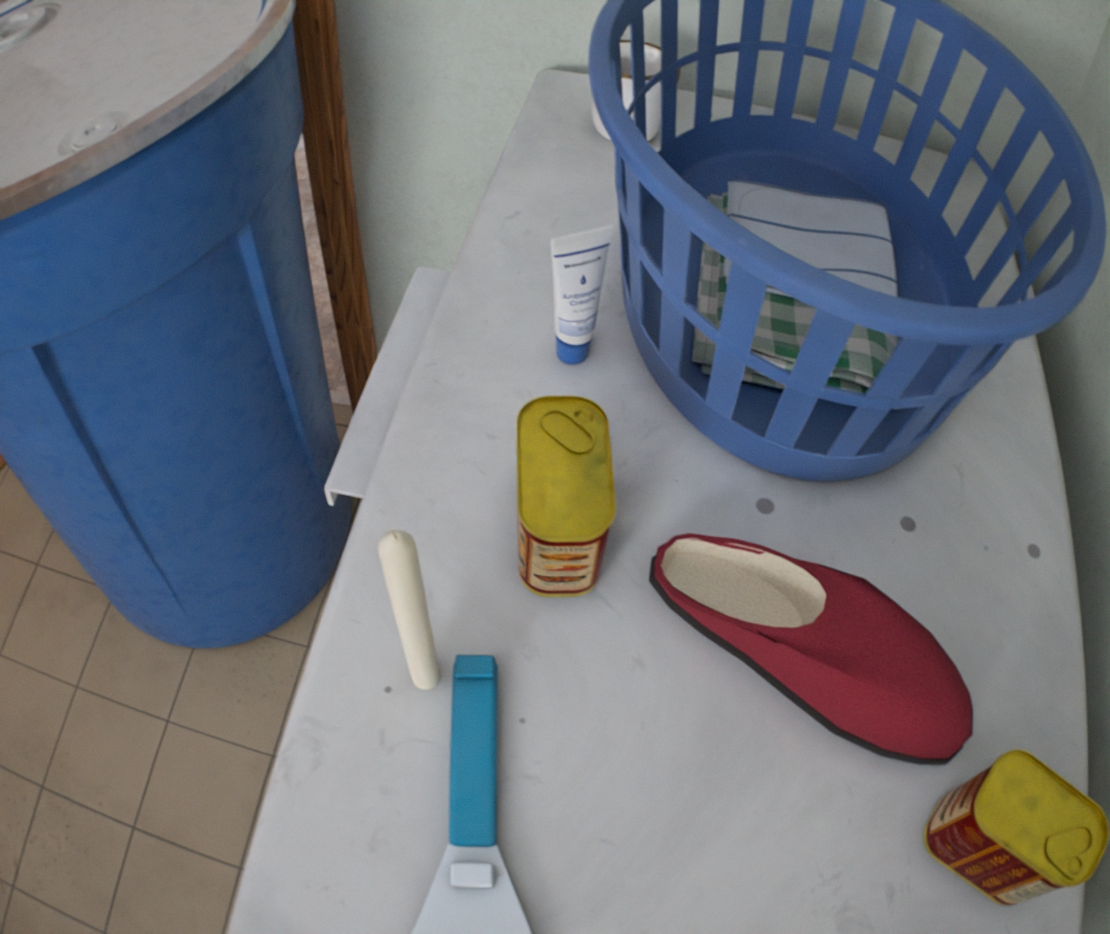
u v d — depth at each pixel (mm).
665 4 673
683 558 578
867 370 645
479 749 500
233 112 726
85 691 1348
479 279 736
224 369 964
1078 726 527
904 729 487
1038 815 414
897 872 473
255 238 881
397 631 555
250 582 1278
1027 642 565
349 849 473
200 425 986
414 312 737
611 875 473
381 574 578
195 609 1269
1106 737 621
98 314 735
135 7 820
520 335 701
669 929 455
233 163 761
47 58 760
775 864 478
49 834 1190
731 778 510
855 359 649
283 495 1215
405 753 510
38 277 666
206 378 947
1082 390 797
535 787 503
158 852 1205
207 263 848
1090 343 786
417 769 505
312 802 488
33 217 621
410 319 733
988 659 558
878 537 611
